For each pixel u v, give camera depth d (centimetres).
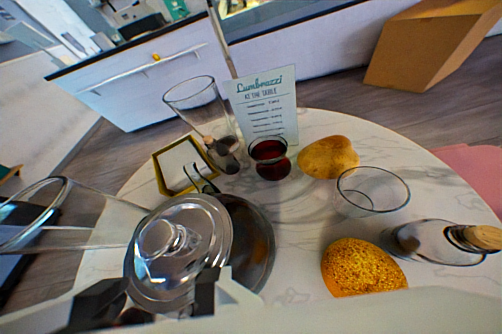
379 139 25.5
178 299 9.2
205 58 156.3
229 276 6.4
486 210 16.5
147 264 10.7
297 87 182.0
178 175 27.6
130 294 10.1
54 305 5.1
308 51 153.8
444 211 17.3
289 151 29.0
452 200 17.8
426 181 19.7
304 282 16.7
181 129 192.4
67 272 106.9
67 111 240.0
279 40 146.1
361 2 124.2
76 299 5.5
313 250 18.3
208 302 5.9
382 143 24.8
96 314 5.6
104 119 296.2
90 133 261.1
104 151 210.8
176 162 30.3
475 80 118.2
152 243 9.5
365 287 13.0
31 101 203.4
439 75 116.7
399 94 130.3
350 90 151.5
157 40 138.1
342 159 19.4
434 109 111.4
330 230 19.1
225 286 5.6
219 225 11.4
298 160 22.5
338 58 159.0
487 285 13.4
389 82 135.5
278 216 21.9
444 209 17.5
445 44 98.6
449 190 18.5
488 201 37.3
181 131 189.2
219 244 10.5
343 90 154.5
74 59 283.1
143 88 170.3
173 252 10.5
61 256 117.1
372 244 15.7
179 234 11.2
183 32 136.6
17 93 193.4
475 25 87.6
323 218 20.2
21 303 101.4
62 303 5.2
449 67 116.4
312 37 143.7
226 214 11.9
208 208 12.6
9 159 167.9
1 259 44.6
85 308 5.4
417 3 115.9
